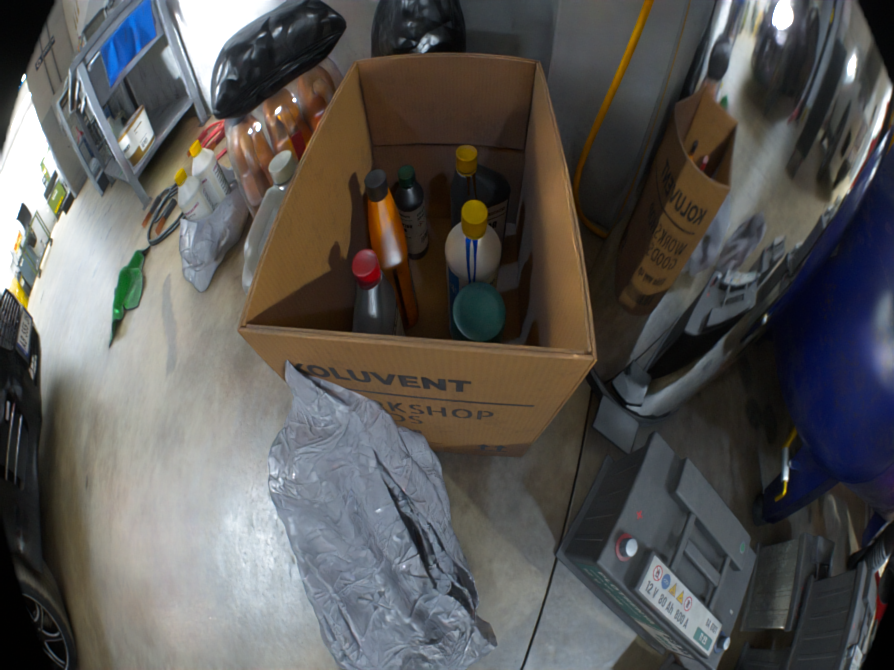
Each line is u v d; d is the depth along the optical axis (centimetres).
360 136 49.3
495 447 46.6
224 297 65.6
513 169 58.7
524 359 23.2
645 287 35.4
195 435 52.1
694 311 29.3
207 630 36.1
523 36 56.0
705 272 25.7
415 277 64.6
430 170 60.6
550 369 24.2
